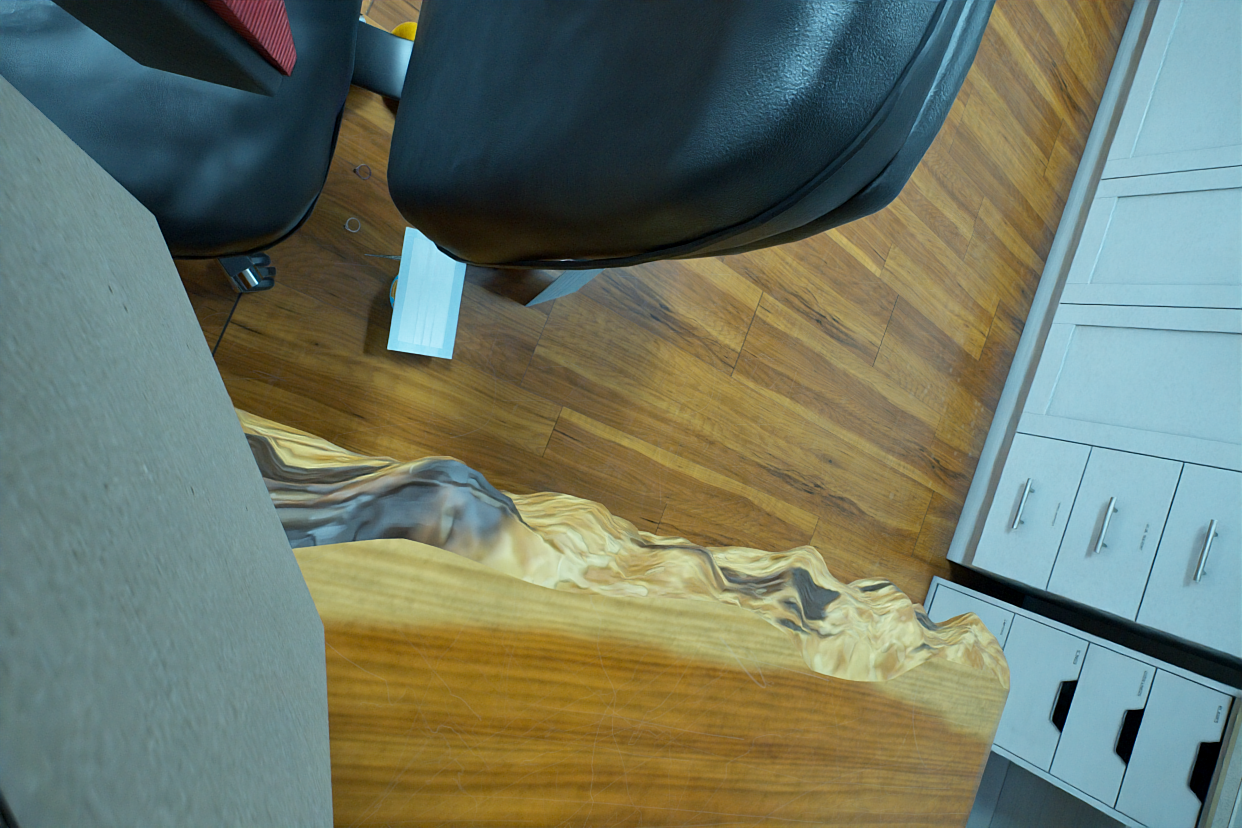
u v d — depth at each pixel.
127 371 0.085
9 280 0.059
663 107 0.261
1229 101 1.812
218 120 0.510
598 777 0.393
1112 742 1.562
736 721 0.452
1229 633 1.445
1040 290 2.090
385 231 1.023
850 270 1.613
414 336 1.026
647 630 0.399
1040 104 1.971
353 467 0.316
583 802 0.390
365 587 0.304
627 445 1.324
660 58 0.267
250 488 0.145
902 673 0.556
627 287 1.274
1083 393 1.826
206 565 0.087
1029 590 1.975
